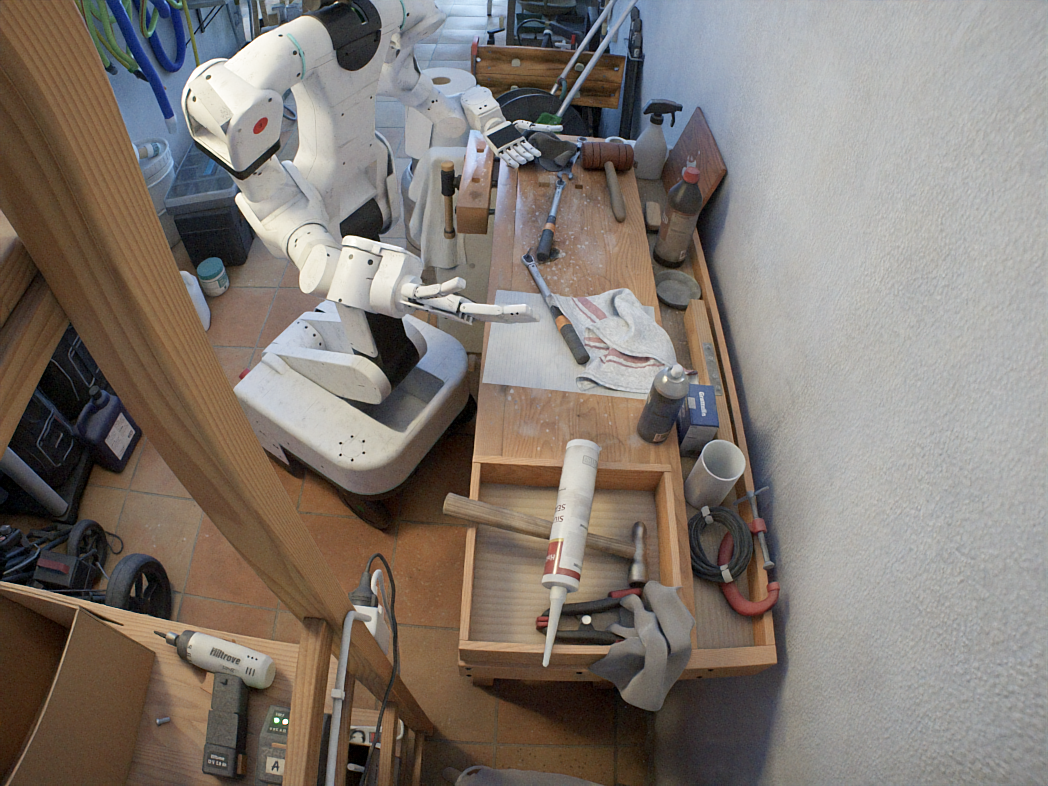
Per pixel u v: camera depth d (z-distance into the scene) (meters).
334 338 1.782
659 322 1.198
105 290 0.194
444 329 2.154
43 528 1.608
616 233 1.352
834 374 0.797
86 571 1.450
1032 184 0.409
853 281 0.741
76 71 0.141
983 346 0.478
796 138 0.900
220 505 0.337
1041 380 0.403
